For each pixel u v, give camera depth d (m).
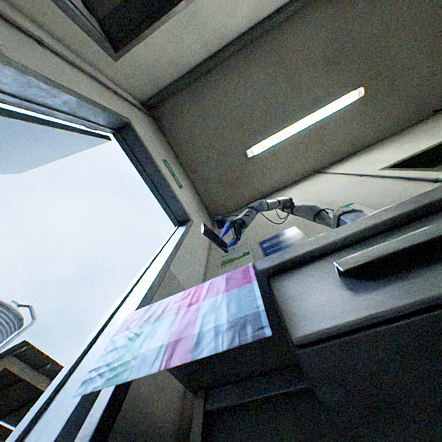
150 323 0.373
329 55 1.770
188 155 2.157
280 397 0.480
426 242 0.258
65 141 1.062
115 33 1.081
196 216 1.786
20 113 0.728
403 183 1.086
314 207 0.810
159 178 1.425
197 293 0.386
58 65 0.798
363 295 0.239
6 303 3.997
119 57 1.157
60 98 0.769
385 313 0.211
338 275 0.284
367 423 0.308
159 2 1.017
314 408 0.431
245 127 2.030
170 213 1.531
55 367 3.857
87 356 0.479
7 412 4.030
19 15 0.709
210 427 0.496
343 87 1.872
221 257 1.383
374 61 1.785
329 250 0.340
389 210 0.332
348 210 0.630
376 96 1.900
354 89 1.878
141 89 1.572
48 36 0.827
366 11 1.642
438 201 0.299
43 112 0.792
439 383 0.257
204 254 1.485
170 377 0.593
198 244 1.459
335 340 0.224
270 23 1.556
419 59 1.775
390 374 0.249
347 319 0.223
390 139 1.943
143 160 1.372
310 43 1.735
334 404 0.284
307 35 1.712
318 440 0.386
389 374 0.249
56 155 1.251
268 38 1.724
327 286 0.278
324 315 0.241
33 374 3.627
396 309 0.208
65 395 0.389
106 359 0.337
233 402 0.479
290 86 1.874
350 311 0.229
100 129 1.159
